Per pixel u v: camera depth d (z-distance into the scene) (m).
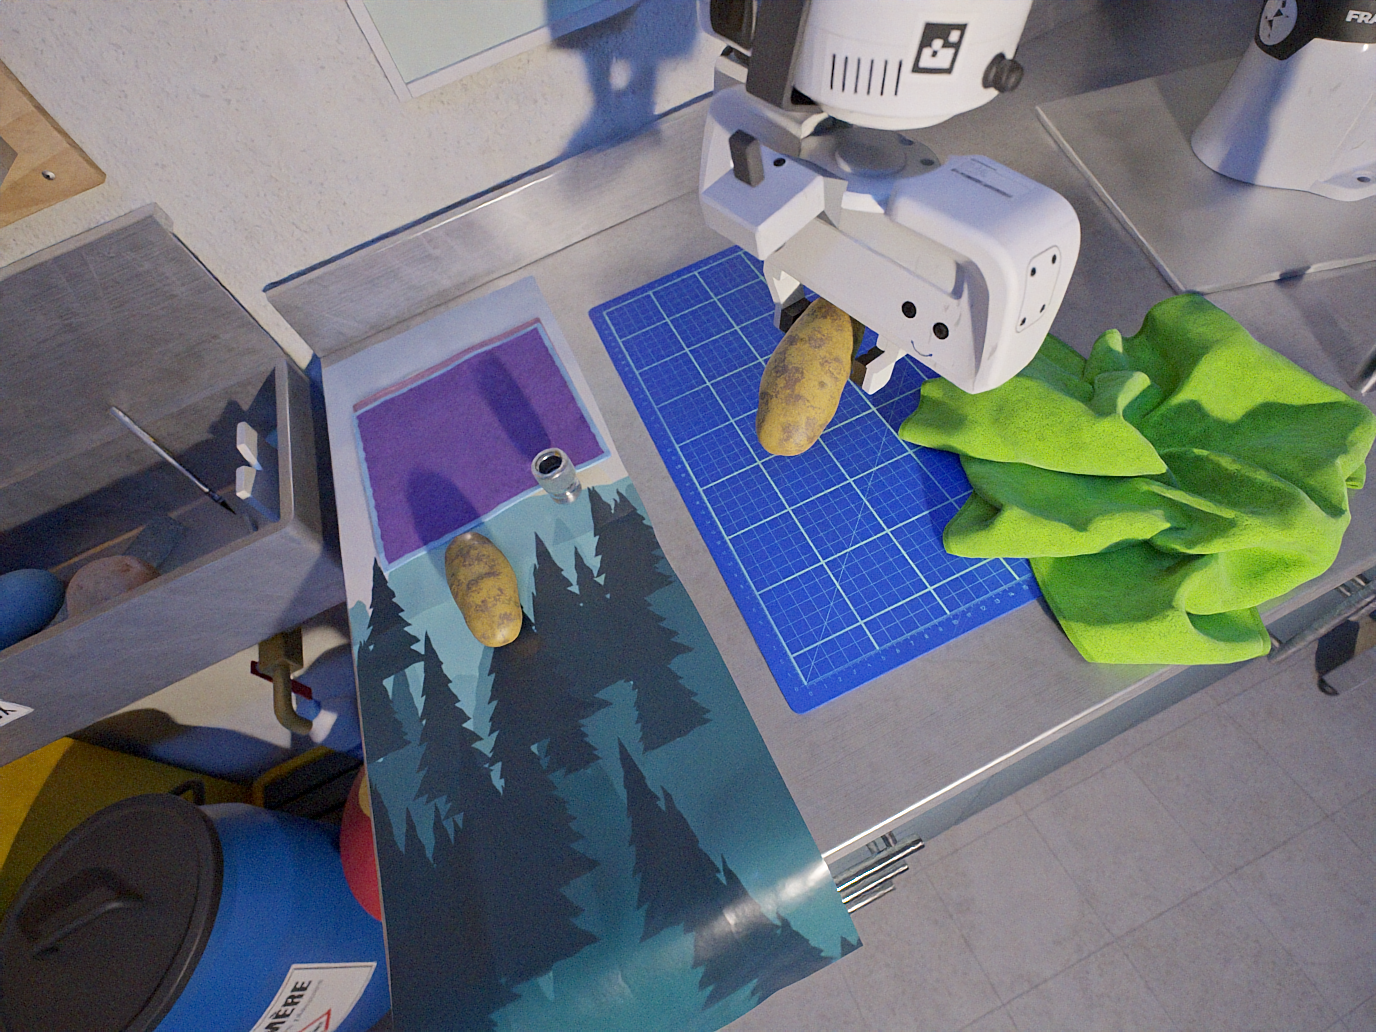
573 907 0.355
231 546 0.543
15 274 0.549
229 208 0.602
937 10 0.208
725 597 0.446
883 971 1.029
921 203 0.253
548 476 0.484
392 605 0.499
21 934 0.721
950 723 0.373
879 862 0.467
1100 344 0.476
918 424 0.473
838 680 0.397
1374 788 1.033
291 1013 0.798
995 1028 0.966
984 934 1.030
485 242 0.687
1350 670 1.050
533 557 0.490
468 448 0.572
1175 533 0.388
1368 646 1.145
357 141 0.605
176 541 0.724
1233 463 0.384
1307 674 1.140
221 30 0.516
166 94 0.529
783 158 0.257
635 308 0.637
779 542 0.459
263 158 0.585
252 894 0.758
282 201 0.615
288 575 0.581
